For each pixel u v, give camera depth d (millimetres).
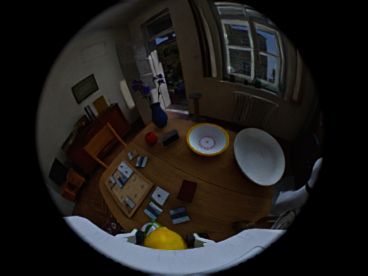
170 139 426
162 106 2347
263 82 756
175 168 356
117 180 314
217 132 434
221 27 446
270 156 244
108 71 1109
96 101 1032
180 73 3098
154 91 1924
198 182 292
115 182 309
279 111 729
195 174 320
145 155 435
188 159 380
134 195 267
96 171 1141
